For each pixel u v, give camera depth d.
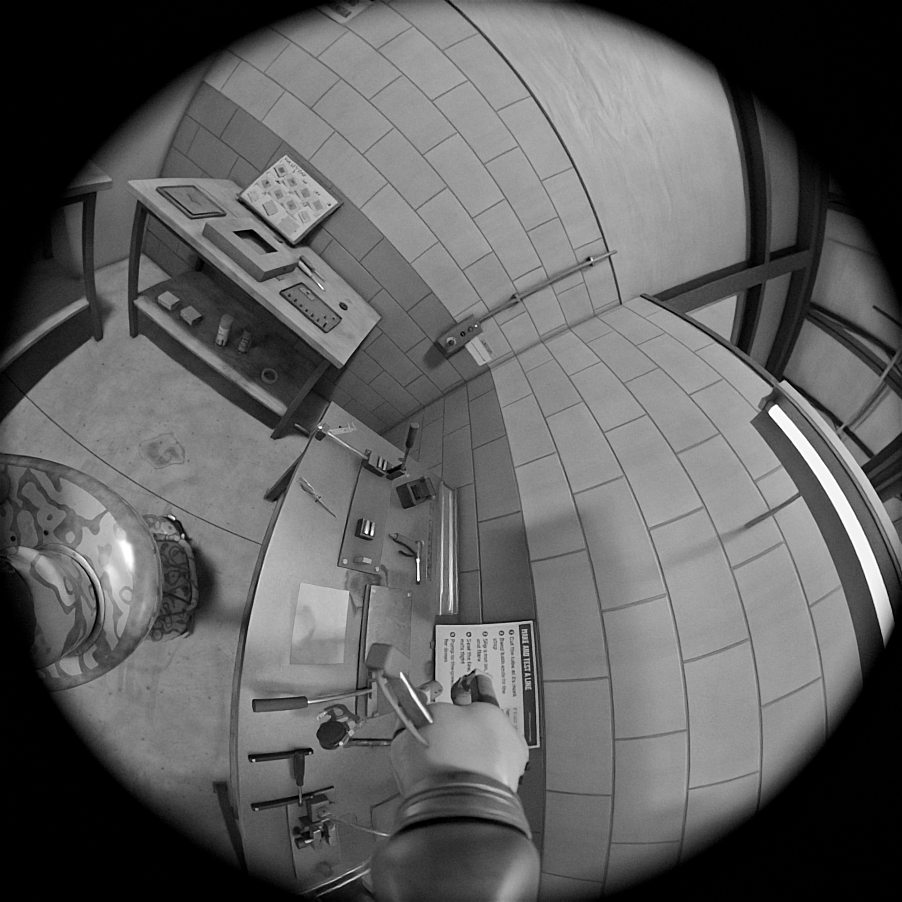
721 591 0.282
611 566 0.524
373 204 0.646
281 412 1.019
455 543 0.855
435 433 1.450
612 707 0.289
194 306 0.603
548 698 0.396
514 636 0.544
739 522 0.320
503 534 0.809
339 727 0.197
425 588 0.649
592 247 0.776
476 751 0.056
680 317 0.698
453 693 0.151
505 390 1.247
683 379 0.605
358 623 0.421
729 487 0.376
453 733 0.067
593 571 0.550
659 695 0.239
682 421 0.559
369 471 0.644
